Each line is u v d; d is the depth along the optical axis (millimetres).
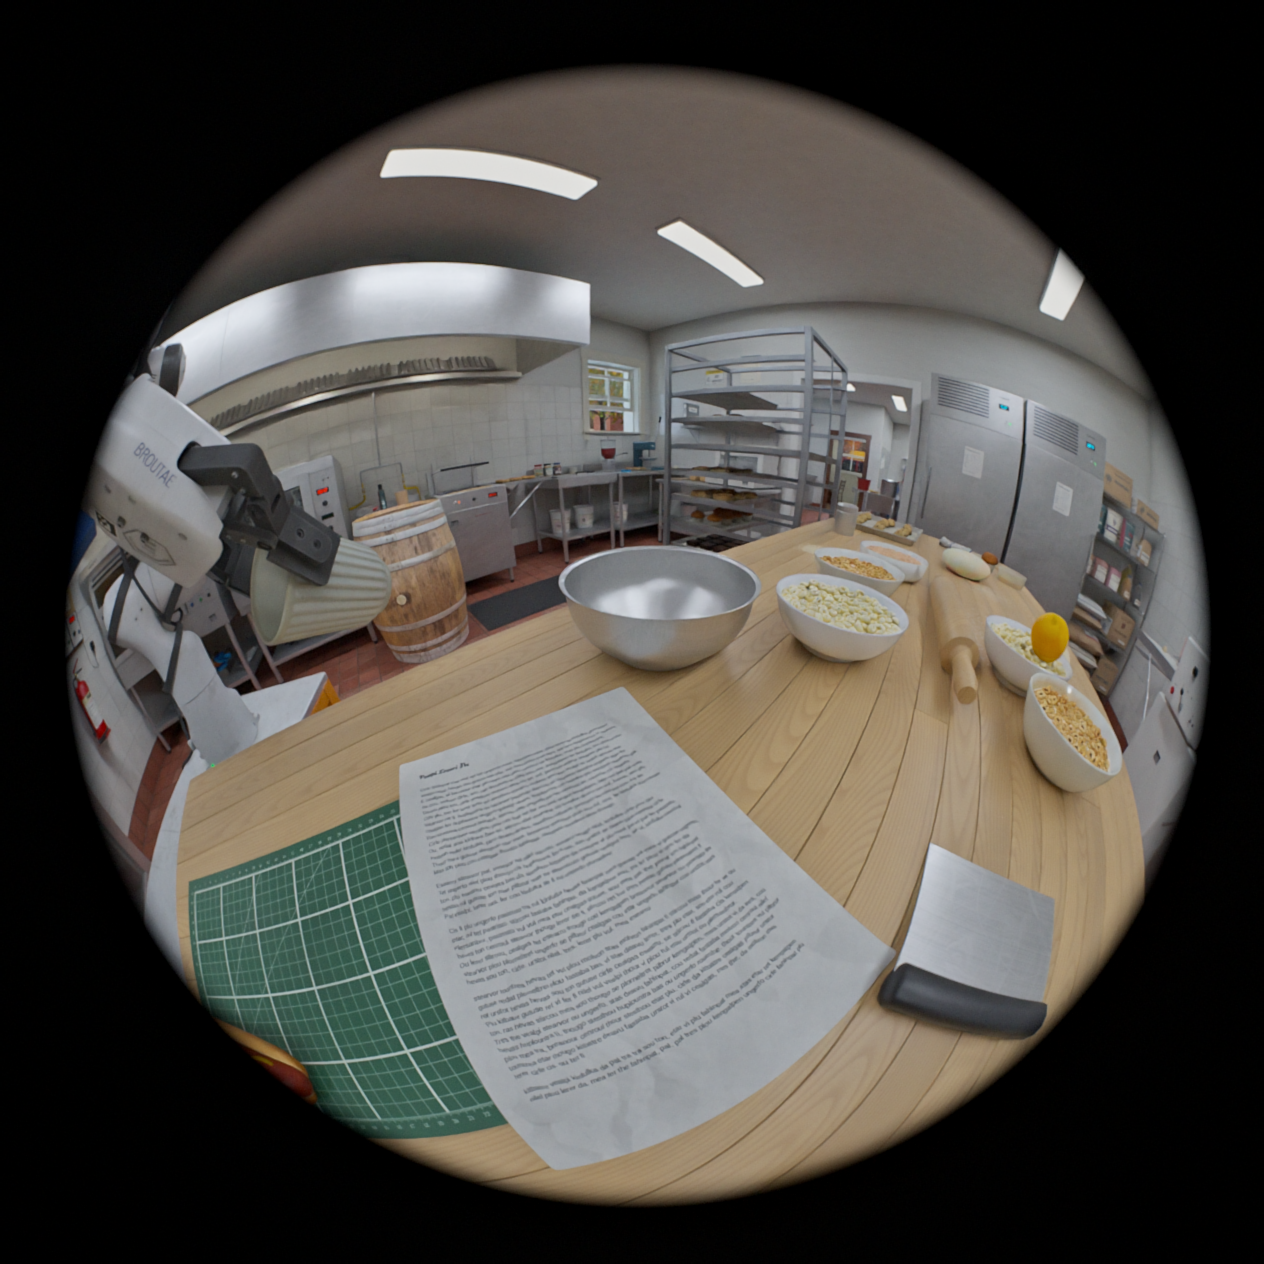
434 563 1674
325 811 163
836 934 113
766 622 415
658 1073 60
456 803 192
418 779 204
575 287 1625
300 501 1677
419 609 1677
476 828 178
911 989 60
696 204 896
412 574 1579
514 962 108
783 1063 56
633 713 277
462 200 599
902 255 772
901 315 1489
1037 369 748
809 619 298
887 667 323
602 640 278
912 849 145
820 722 259
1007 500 1232
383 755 221
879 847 154
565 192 723
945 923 90
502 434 2957
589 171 577
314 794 172
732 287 2054
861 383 2193
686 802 202
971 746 205
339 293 682
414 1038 54
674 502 4482
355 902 112
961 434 1316
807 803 193
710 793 207
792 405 2766
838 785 203
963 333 1151
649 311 2797
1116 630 735
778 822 184
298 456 1633
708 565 393
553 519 3411
